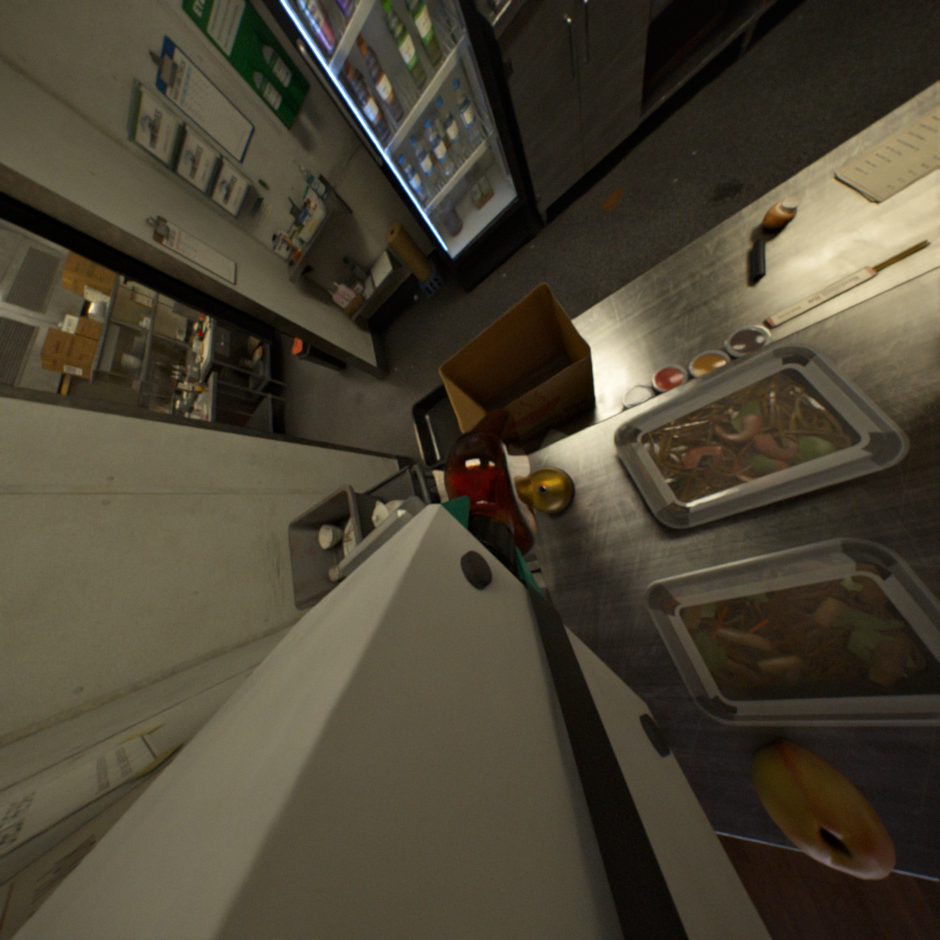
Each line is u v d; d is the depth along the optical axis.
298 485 1.234
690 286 0.504
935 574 0.212
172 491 0.841
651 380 0.502
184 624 0.749
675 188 1.254
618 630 0.339
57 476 0.659
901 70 0.878
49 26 0.855
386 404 2.348
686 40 1.130
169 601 0.742
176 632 0.729
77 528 0.655
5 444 0.610
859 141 0.393
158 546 0.767
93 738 0.363
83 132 1.011
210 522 0.897
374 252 1.903
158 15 0.900
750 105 1.116
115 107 1.038
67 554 0.627
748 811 0.255
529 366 0.641
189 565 0.809
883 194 0.373
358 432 2.548
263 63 1.052
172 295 1.241
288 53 1.054
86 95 0.993
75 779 0.250
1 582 0.542
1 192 0.860
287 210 1.527
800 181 0.428
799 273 0.419
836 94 0.967
